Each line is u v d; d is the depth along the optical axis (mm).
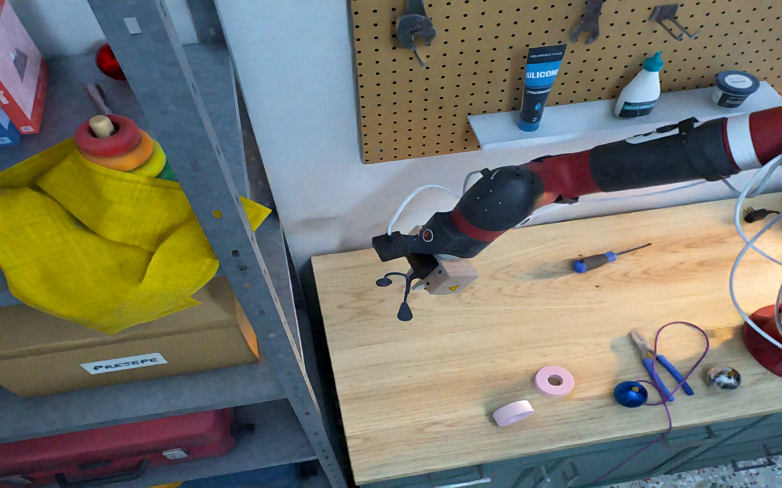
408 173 1294
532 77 1014
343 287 1427
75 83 862
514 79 1082
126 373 1025
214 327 927
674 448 1294
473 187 941
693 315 1369
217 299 932
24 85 784
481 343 1333
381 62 1000
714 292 1405
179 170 529
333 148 1189
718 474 1977
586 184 988
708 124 864
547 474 1536
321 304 1400
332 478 1664
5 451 1250
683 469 1848
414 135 1164
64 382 1015
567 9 971
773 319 1308
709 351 1314
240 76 1003
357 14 915
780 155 792
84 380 1021
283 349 886
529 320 1366
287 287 1176
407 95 1073
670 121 1108
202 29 900
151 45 419
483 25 970
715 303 1387
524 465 1364
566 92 1133
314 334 1788
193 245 679
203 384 1055
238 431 1418
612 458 1530
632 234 1512
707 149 853
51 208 659
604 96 1159
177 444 1306
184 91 457
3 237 631
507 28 983
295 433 1471
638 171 921
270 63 991
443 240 958
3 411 1031
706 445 1542
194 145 507
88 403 1037
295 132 1134
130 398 1042
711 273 1438
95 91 824
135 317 707
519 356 1313
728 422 1330
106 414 1025
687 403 1243
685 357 1306
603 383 1272
